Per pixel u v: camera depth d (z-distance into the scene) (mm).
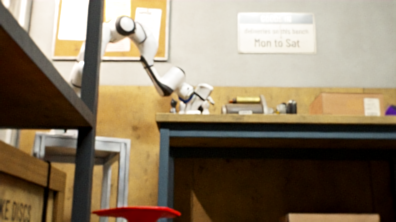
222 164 2695
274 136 2126
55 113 1668
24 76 1298
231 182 2669
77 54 2866
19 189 1301
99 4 1984
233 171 2684
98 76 1933
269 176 2677
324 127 2136
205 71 2850
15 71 1261
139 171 2686
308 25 2922
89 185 1793
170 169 2626
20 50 1122
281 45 2888
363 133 2129
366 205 2634
